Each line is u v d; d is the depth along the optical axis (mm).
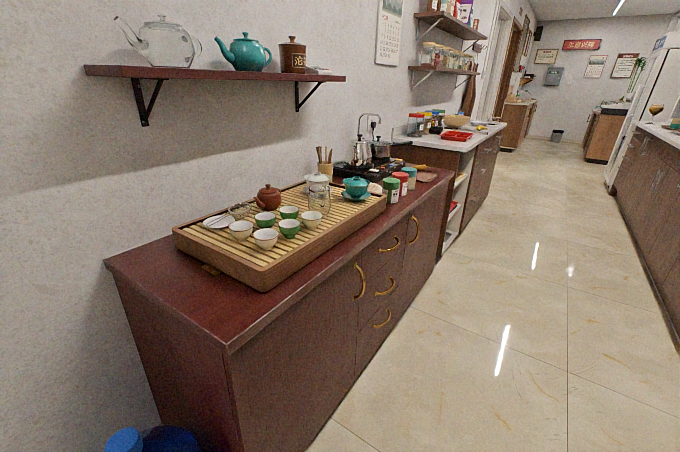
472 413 1249
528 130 7497
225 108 1002
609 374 1440
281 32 1112
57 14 632
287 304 698
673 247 1842
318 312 869
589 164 5319
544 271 2218
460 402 1290
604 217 3174
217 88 961
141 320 835
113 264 792
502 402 1296
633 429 1212
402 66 1969
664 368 1481
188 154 937
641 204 2591
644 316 1814
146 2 753
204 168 993
